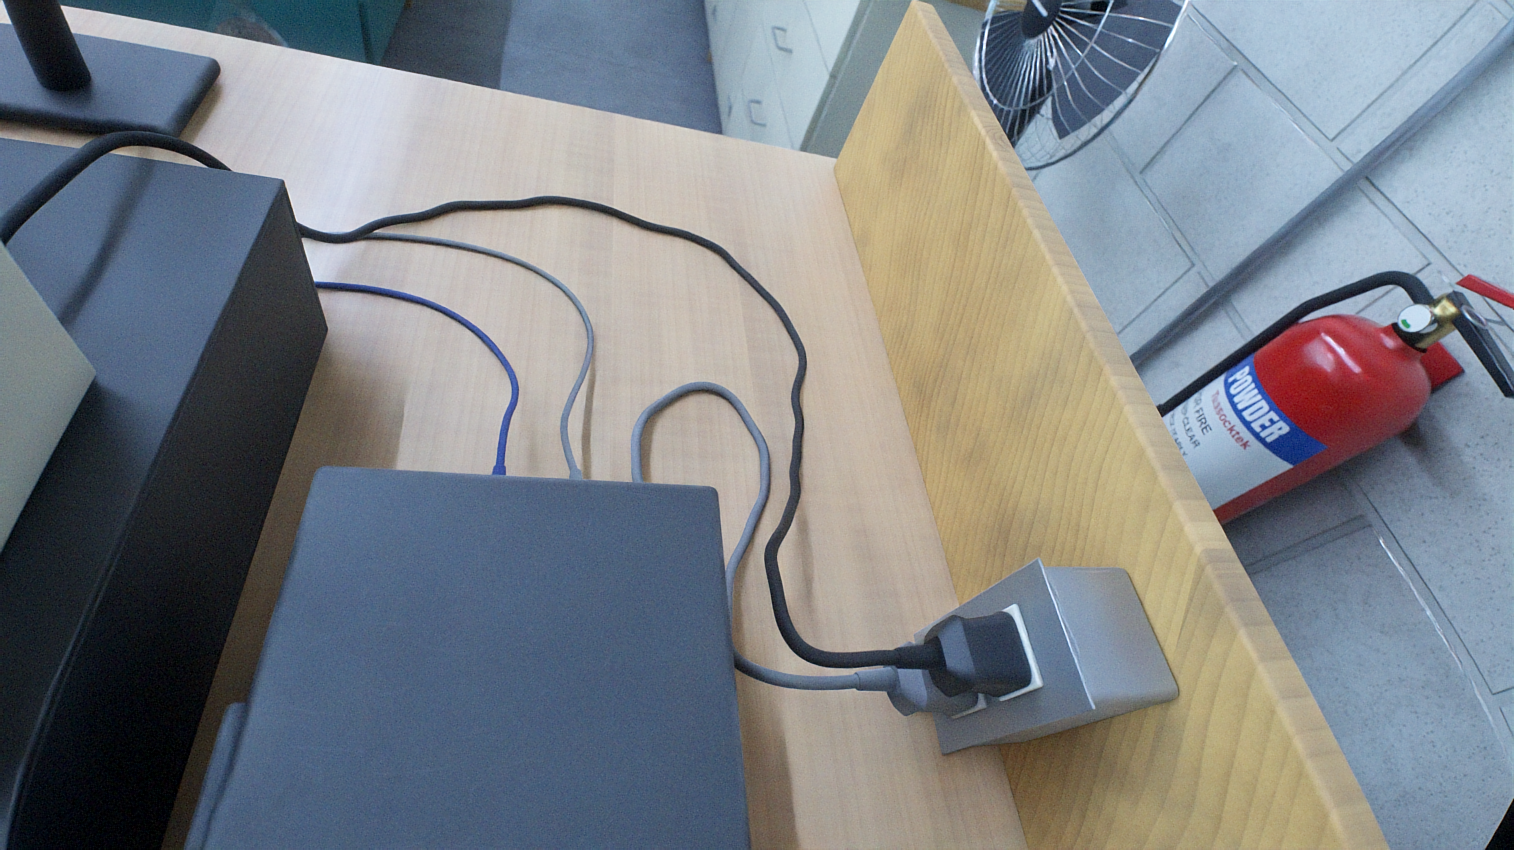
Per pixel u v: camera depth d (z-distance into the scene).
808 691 0.340
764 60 1.736
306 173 0.443
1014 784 0.336
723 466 0.404
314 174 0.444
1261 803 0.224
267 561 0.302
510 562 0.223
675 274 0.489
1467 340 0.596
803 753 0.321
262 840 0.164
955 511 0.405
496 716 0.195
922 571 0.402
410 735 0.186
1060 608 0.261
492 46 2.195
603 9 2.552
